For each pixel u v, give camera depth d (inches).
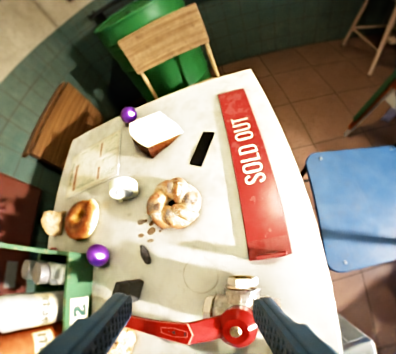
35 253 26.68
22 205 25.37
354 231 15.91
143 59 28.05
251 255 8.77
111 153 16.05
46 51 35.51
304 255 7.98
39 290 10.12
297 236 8.50
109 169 15.19
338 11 41.97
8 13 24.04
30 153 29.84
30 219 26.32
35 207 27.96
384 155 17.48
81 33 43.14
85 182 15.77
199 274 9.32
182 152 13.25
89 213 12.81
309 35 51.68
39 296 8.26
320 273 7.33
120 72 60.27
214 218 10.44
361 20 43.33
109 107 62.99
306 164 21.02
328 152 20.52
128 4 39.06
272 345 2.39
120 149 15.96
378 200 16.00
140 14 25.55
